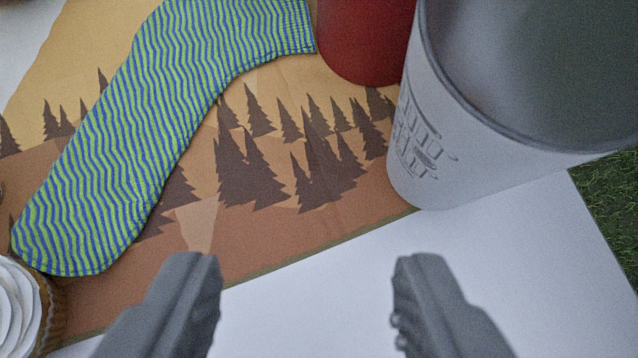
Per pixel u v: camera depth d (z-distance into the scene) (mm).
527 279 268
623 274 270
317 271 265
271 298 260
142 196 265
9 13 305
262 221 271
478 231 275
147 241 266
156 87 284
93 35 302
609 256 273
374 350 254
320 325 257
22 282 222
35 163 277
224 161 281
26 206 259
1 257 228
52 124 284
